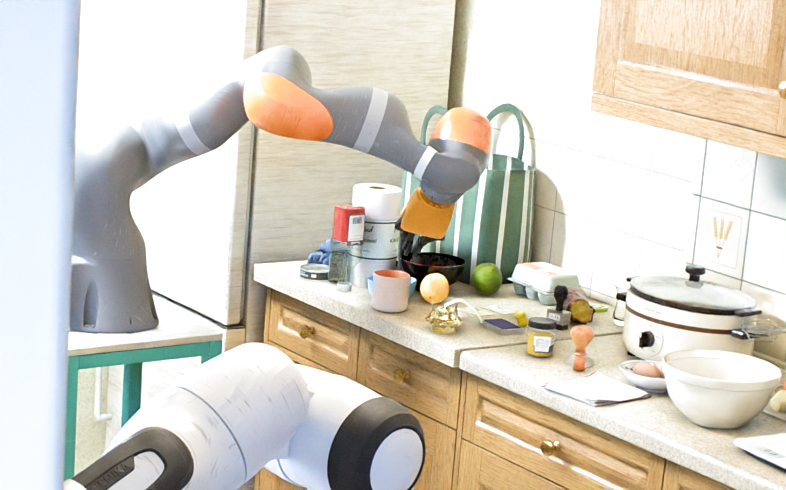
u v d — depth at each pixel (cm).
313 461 179.0
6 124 70.4
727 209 415.7
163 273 494.9
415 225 424.0
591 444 372.6
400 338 419.0
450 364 404.7
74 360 408.9
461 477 408.5
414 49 480.4
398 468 177.3
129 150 415.1
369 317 428.3
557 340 417.6
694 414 358.4
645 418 363.3
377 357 434.4
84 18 502.3
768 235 406.2
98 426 535.7
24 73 70.3
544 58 462.4
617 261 447.0
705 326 389.2
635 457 362.1
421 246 430.4
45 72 70.7
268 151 465.3
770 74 360.0
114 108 513.6
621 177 443.3
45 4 70.1
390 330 421.9
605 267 450.6
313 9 461.9
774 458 338.3
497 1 476.9
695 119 377.5
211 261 473.8
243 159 462.3
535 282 446.7
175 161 417.5
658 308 393.8
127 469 160.7
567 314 423.5
